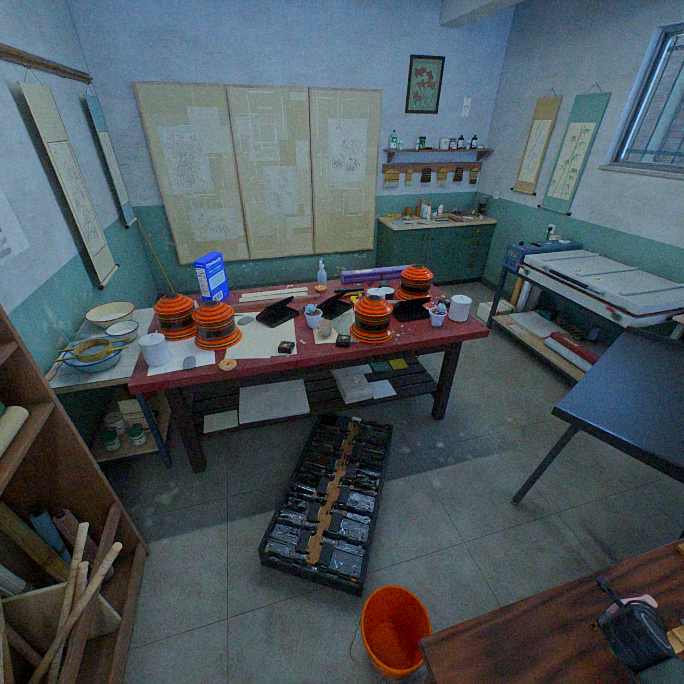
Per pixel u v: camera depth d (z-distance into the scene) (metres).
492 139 4.091
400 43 3.416
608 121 2.822
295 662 1.373
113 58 2.918
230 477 2.087
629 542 1.780
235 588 1.590
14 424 0.983
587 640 0.800
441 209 4.367
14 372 1.043
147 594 1.567
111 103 3.066
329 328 1.932
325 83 3.422
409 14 3.313
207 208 3.679
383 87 3.578
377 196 4.170
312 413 2.251
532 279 2.913
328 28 3.202
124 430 2.130
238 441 2.323
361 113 3.601
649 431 1.454
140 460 2.186
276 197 3.808
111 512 1.412
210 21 2.960
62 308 1.984
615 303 2.289
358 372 2.468
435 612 1.518
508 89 3.757
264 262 4.221
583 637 0.804
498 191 4.118
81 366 1.655
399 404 2.642
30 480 1.270
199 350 1.838
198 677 1.334
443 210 4.510
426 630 1.275
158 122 3.183
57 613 1.231
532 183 3.611
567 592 0.882
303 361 1.790
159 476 2.089
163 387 1.641
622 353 1.952
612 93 2.763
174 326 1.892
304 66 3.304
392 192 4.196
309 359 1.793
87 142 2.684
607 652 0.782
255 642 1.425
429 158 4.100
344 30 3.242
